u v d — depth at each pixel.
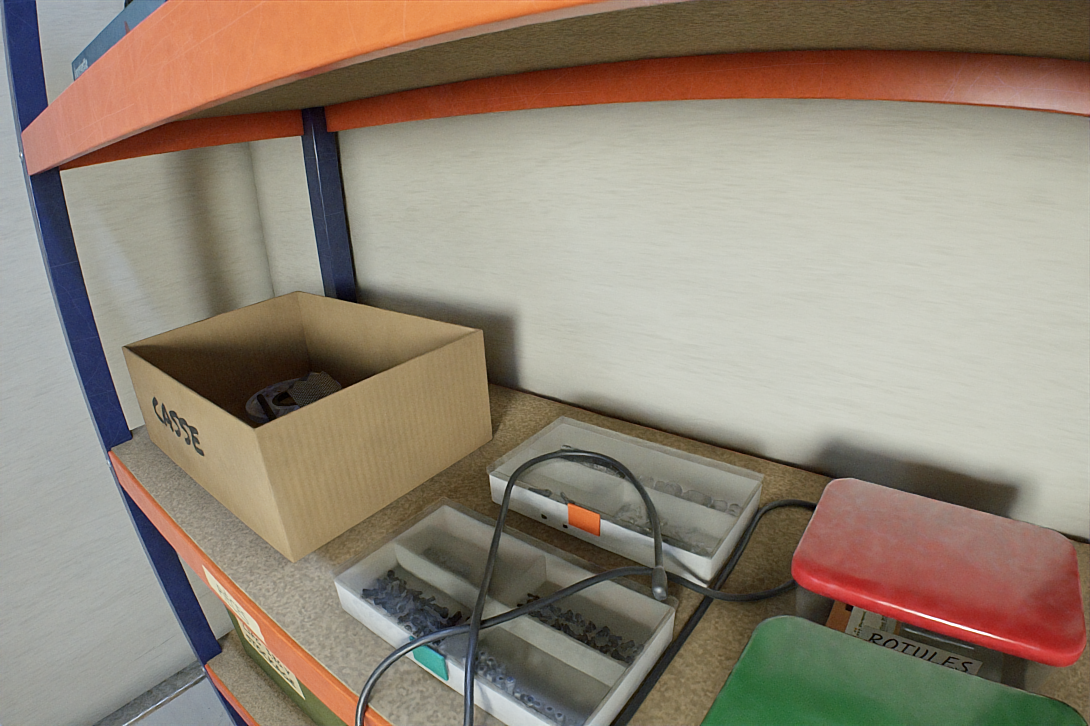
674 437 0.585
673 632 0.353
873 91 0.371
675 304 0.560
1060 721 0.188
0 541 0.716
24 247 0.696
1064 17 0.185
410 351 0.634
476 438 0.581
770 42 0.358
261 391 0.716
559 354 0.672
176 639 0.989
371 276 0.846
